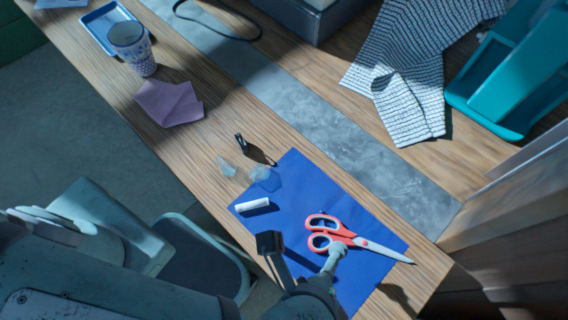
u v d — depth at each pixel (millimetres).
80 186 760
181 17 895
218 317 216
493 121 697
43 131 1811
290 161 690
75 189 757
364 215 633
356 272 585
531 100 728
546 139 515
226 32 870
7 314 162
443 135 712
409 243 607
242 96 772
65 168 1703
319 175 674
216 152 706
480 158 685
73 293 177
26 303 165
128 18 898
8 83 1976
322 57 824
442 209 635
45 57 2065
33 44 2057
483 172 670
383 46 813
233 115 748
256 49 839
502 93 638
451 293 729
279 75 798
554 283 449
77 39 873
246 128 731
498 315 646
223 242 1507
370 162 685
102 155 1732
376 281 577
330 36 856
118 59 836
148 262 679
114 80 805
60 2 942
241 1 927
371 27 867
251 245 613
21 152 1754
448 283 719
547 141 516
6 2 1822
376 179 667
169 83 788
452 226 586
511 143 699
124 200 1613
